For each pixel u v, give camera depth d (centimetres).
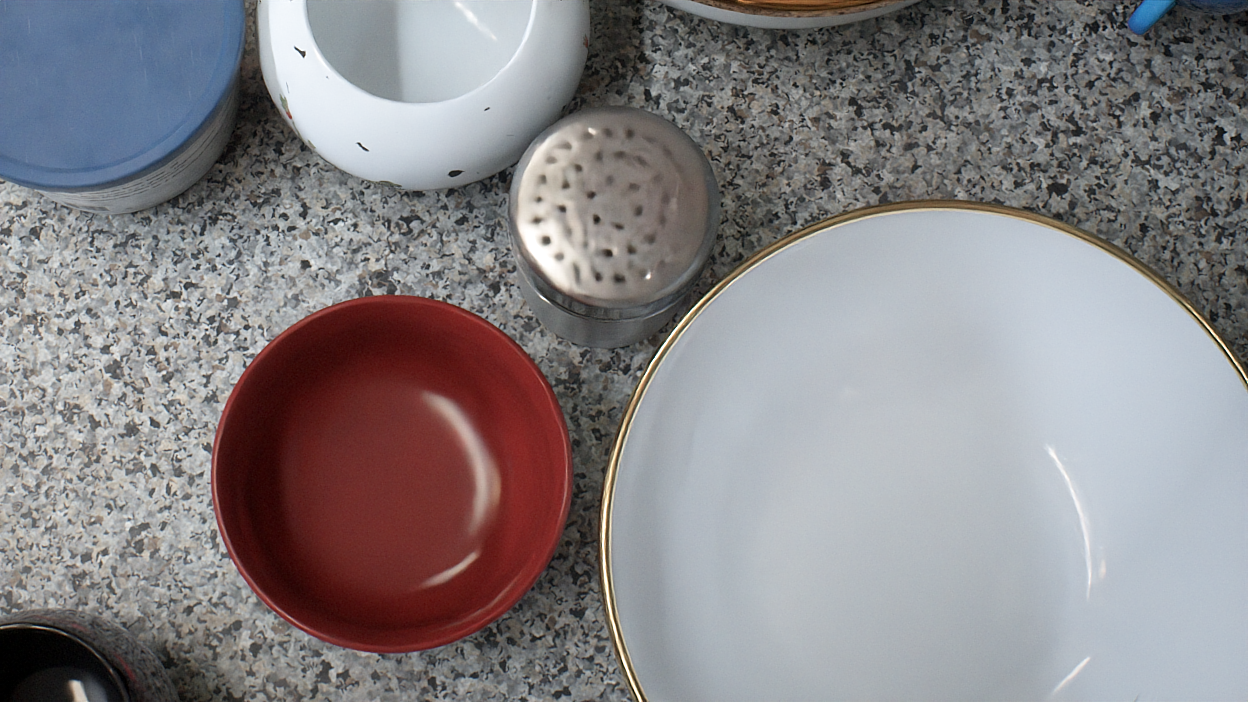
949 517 74.2
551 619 74.2
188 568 75.0
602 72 81.2
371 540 73.8
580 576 74.7
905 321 74.9
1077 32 81.5
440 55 80.9
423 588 72.9
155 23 73.3
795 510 74.4
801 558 73.8
